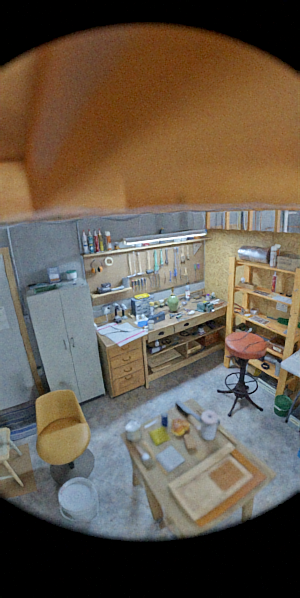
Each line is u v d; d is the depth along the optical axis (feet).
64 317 8.096
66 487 5.335
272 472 4.090
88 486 5.407
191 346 11.873
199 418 5.461
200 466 4.373
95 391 9.448
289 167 1.301
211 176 1.874
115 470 6.551
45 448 5.859
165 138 0.270
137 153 0.335
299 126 0.170
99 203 3.214
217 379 10.346
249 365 10.201
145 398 9.548
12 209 2.799
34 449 7.251
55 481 6.152
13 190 2.753
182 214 11.299
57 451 5.775
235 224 13.252
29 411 8.944
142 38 0.258
